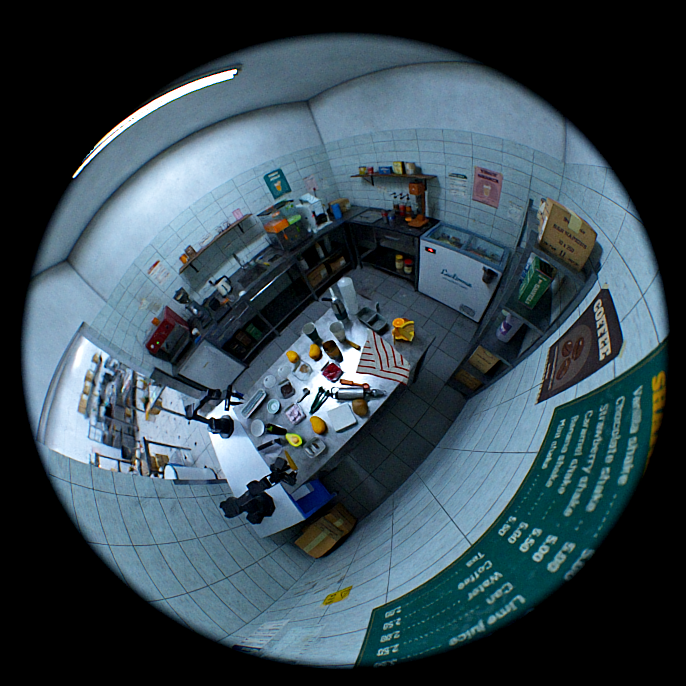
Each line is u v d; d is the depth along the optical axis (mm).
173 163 589
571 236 196
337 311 1149
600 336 152
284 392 1121
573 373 250
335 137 1340
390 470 1459
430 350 1934
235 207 1529
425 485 879
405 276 2306
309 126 1178
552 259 304
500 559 91
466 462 655
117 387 2507
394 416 1706
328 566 600
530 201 468
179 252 1358
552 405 301
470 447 745
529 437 336
